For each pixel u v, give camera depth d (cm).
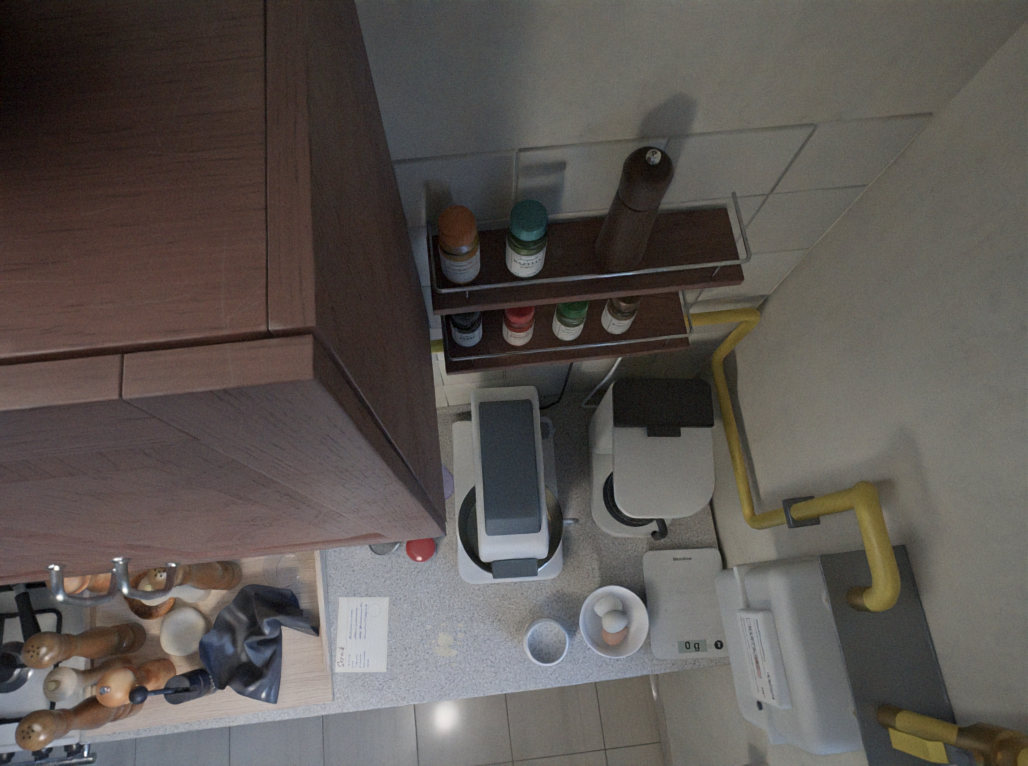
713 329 120.3
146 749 210.4
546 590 139.0
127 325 23.9
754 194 77.2
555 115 61.0
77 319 23.9
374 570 139.9
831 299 90.5
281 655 131.3
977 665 69.9
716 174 72.3
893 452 80.3
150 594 78.6
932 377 72.2
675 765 202.7
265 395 24.7
